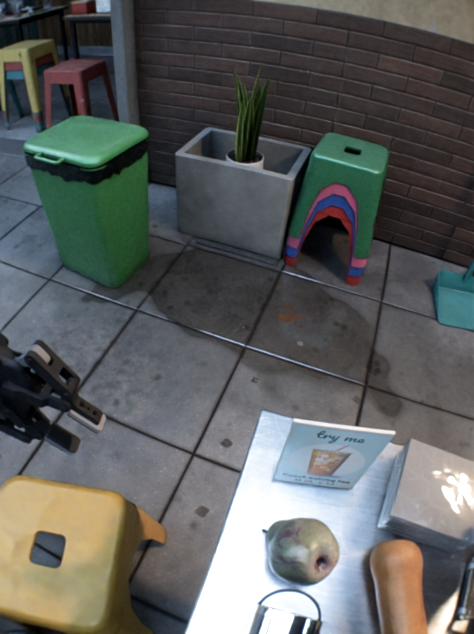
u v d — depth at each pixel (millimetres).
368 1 1158
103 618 520
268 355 1320
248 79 1515
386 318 1451
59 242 1447
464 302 1528
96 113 2735
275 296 1501
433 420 1161
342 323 1425
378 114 1422
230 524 446
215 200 1561
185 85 1622
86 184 1154
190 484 1009
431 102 1311
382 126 1448
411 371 1288
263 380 1246
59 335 1324
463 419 1163
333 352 1334
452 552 417
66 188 1212
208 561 873
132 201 1337
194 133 1772
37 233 1710
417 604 340
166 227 1767
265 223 1549
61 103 2915
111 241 1329
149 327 1370
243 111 1392
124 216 1332
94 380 1211
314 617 372
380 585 367
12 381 361
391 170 1552
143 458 1052
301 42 1343
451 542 397
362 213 1362
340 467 432
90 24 3807
